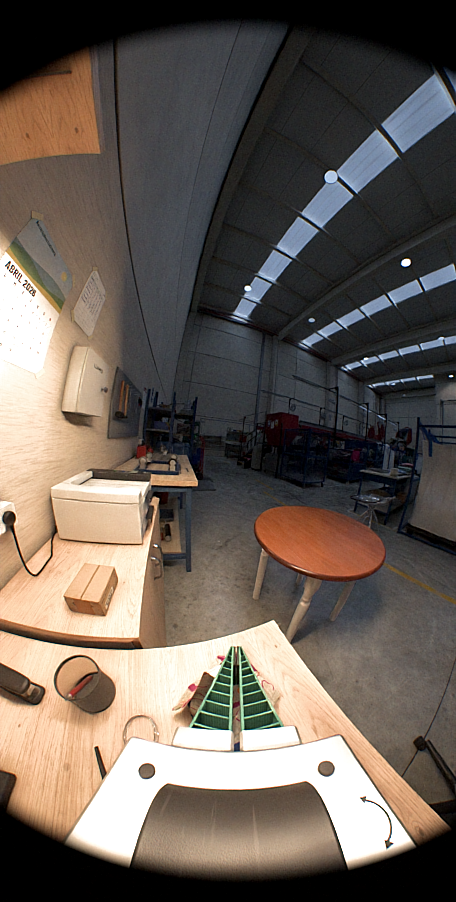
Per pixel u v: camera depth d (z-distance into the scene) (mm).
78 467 649
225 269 5723
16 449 261
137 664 159
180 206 700
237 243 4227
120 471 760
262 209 2629
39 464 368
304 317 7736
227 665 76
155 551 738
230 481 4646
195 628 716
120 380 1077
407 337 6604
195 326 8729
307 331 10179
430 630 426
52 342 329
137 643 210
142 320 1240
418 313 5063
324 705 99
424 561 1162
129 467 1277
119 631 202
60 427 485
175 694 121
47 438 408
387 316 6377
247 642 266
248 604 966
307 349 11513
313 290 6384
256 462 6708
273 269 5541
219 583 1158
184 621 753
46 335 289
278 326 10210
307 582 593
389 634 541
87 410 589
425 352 7707
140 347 1431
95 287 428
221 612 874
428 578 904
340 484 5376
